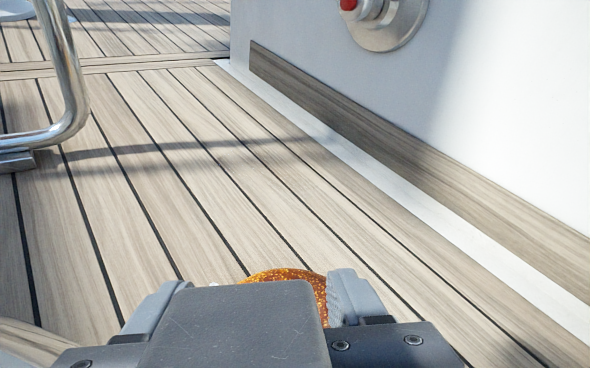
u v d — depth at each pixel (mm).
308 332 71
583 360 313
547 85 318
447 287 361
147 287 328
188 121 580
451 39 377
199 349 67
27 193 411
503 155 368
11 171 434
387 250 393
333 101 553
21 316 295
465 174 405
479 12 347
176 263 352
